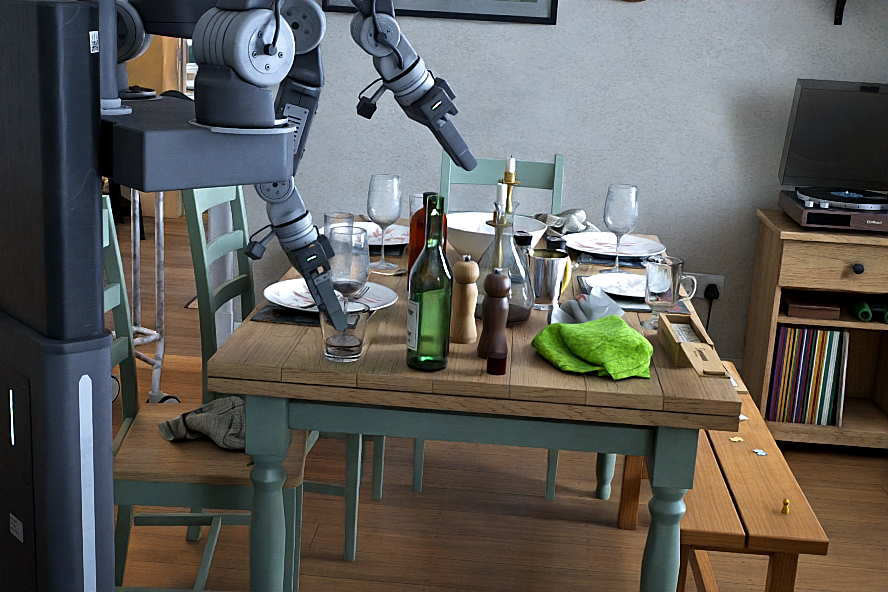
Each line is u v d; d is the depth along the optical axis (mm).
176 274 5685
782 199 3859
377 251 2890
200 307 2856
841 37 3855
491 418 2079
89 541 1686
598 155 4009
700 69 3914
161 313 3781
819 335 3720
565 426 2072
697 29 3883
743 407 2859
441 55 3965
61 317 1598
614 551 3085
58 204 1559
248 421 2087
